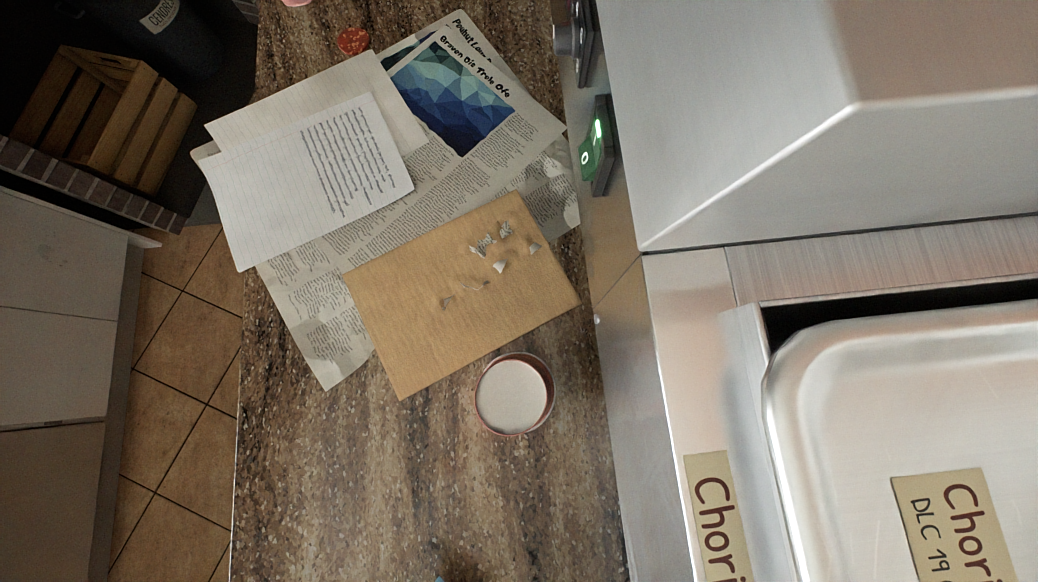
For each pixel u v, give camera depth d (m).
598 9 0.180
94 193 1.064
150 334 1.253
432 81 0.425
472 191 0.397
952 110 0.080
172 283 1.288
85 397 1.045
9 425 0.903
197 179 1.331
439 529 0.333
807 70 0.085
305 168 0.402
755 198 0.115
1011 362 0.137
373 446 0.347
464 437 0.348
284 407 0.354
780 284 0.157
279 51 0.435
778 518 0.139
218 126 0.406
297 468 0.343
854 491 0.129
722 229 0.140
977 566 0.124
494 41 0.437
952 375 0.137
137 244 1.274
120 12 1.129
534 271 0.376
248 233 0.388
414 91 0.422
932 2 0.081
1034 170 0.116
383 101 0.419
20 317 0.929
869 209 0.135
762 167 0.098
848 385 0.136
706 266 0.159
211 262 1.303
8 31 1.149
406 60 0.431
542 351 0.364
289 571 0.326
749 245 0.160
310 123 0.413
